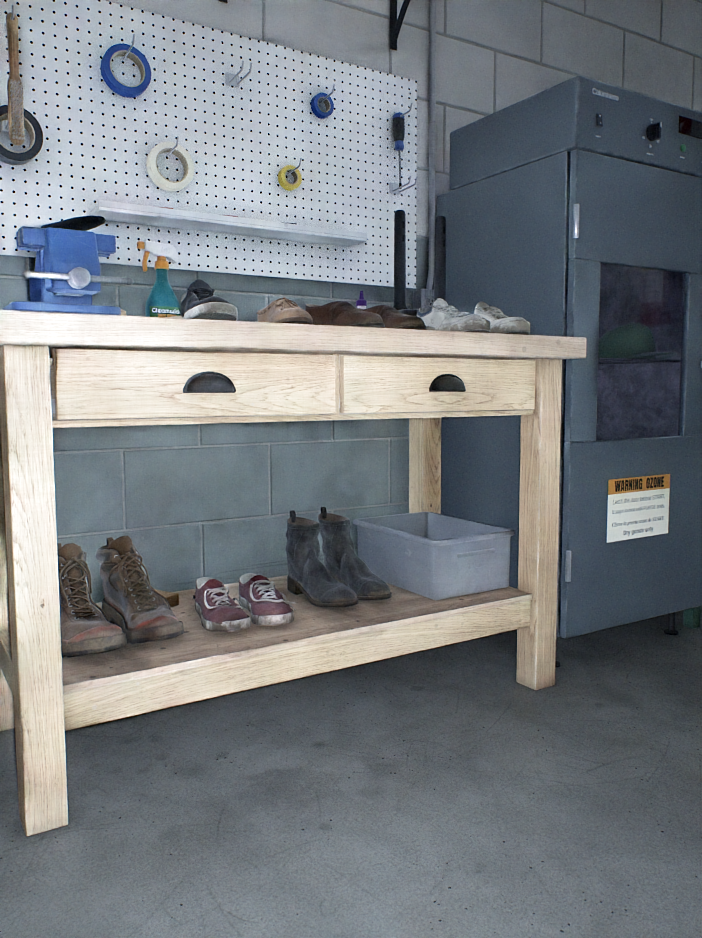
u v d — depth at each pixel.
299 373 1.532
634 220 2.030
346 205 2.180
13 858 1.254
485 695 1.915
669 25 2.876
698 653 2.213
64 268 1.182
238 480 2.098
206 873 1.213
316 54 2.122
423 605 1.832
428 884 1.183
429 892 1.164
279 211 2.072
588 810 1.390
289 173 2.059
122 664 1.444
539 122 1.996
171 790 1.466
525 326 1.813
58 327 1.234
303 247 2.119
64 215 1.787
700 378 2.233
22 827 1.343
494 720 1.770
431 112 2.315
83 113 1.792
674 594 2.248
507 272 2.124
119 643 1.477
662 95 2.885
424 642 1.771
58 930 1.086
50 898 1.154
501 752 1.614
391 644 1.721
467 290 2.267
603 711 1.817
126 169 1.853
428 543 1.859
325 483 2.244
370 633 1.688
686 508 2.246
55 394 1.300
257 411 1.491
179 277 1.968
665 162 2.077
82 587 1.570
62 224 1.639
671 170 2.111
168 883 1.188
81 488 1.881
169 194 1.912
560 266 1.962
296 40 2.087
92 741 1.673
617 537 2.093
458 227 2.286
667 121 2.069
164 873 1.213
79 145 1.793
